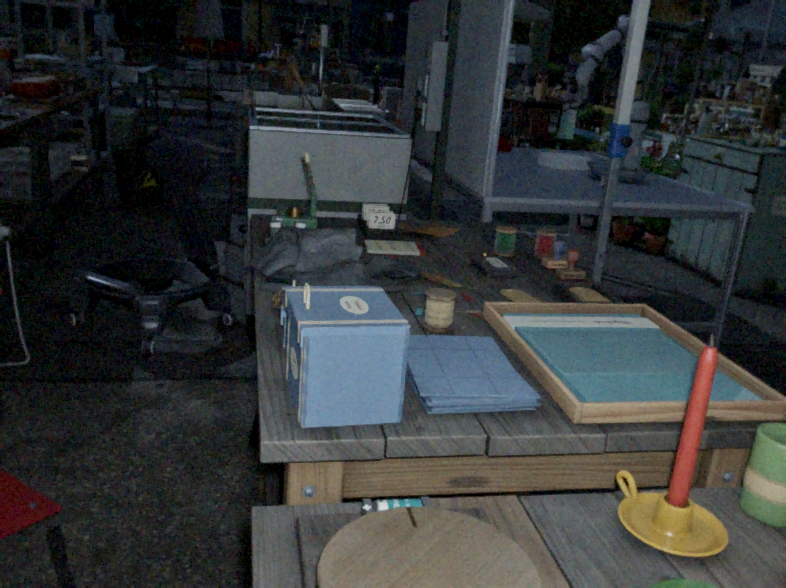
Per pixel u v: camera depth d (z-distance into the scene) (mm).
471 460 997
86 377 2792
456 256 1728
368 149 2997
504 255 1756
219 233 4953
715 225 4647
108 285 2993
